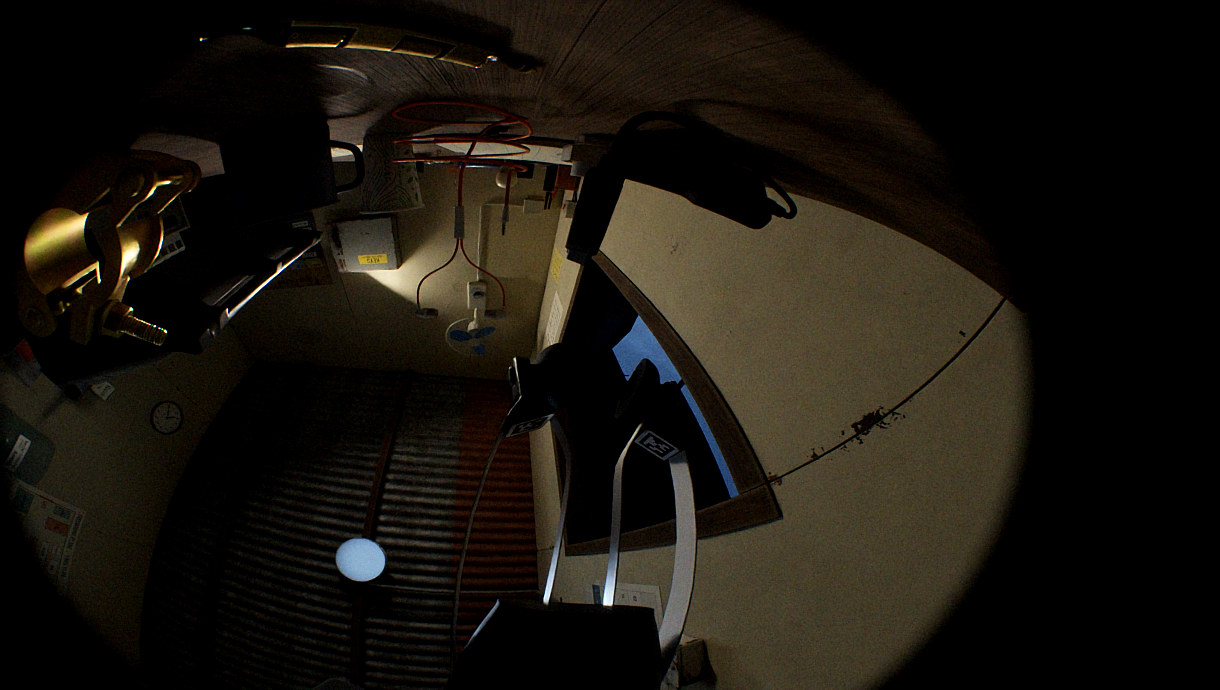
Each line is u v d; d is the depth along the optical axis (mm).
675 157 126
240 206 106
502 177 592
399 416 1840
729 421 279
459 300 1620
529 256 1383
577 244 144
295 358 1973
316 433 1634
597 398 2316
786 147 57
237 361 1725
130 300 222
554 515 1062
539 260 1403
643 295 492
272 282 1359
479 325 1667
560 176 624
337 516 1280
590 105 88
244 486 1207
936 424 57
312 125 88
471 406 2035
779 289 203
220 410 1547
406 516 1382
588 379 2273
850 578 81
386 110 101
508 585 1167
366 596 983
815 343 169
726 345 292
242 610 681
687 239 342
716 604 208
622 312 1413
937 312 53
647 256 467
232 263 477
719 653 154
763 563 177
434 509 1446
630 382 156
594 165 198
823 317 157
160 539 739
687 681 142
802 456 176
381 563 1064
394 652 779
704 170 122
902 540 56
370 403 1910
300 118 79
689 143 118
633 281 533
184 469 1126
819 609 89
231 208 412
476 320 1664
